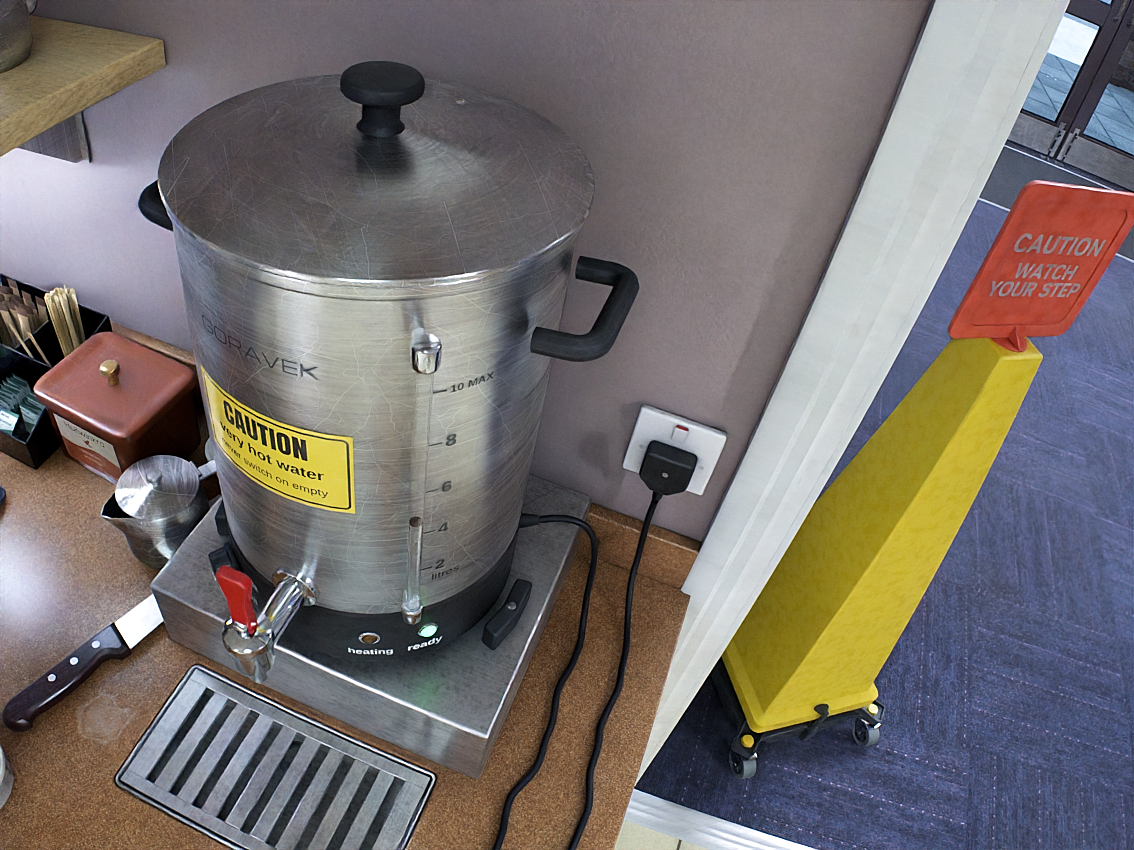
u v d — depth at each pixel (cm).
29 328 91.2
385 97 42.7
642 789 160.2
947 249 56.5
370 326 41.0
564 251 46.4
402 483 50.1
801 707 161.7
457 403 47.0
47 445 87.4
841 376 65.1
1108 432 271.8
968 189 52.6
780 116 55.1
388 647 63.7
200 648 73.4
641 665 81.5
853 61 50.8
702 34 53.3
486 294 42.4
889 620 147.3
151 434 83.0
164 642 75.0
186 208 40.7
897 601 143.2
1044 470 250.6
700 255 64.5
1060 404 279.1
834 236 59.4
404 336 41.9
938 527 130.3
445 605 62.3
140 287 90.6
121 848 60.3
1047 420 270.6
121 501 75.5
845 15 49.1
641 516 86.1
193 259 42.2
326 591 58.0
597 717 76.7
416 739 68.7
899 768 169.4
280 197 40.7
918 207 54.0
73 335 90.3
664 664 81.9
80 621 74.7
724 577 85.5
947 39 45.9
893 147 51.7
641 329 71.0
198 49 67.1
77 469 87.9
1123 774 171.8
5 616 73.3
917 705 181.9
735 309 66.5
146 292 90.8
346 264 38.8
